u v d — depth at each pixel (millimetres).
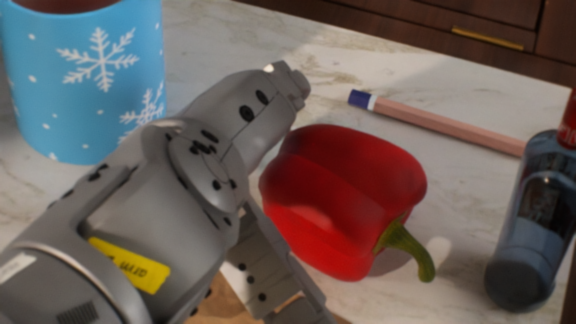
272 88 509
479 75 716
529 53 737
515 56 731
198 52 718
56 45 575
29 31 572
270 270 469
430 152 671
